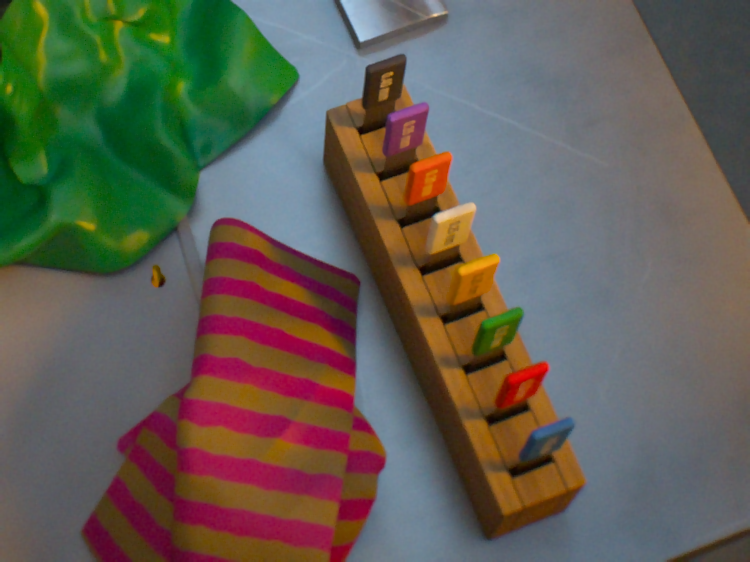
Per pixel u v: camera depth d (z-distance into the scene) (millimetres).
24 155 757
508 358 703
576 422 748
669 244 780
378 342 761
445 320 718
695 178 792
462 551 727
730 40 1814
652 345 762
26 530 727
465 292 675
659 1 1831
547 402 696
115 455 740
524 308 768
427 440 745
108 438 743
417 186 684
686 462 742
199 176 770
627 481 739
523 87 809
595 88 809
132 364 755
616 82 810
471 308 708
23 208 759
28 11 774
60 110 785
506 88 809
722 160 1762
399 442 744
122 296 767
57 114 784
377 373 756
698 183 791
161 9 803
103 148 787
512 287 771
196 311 764
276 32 819
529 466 686
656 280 773
